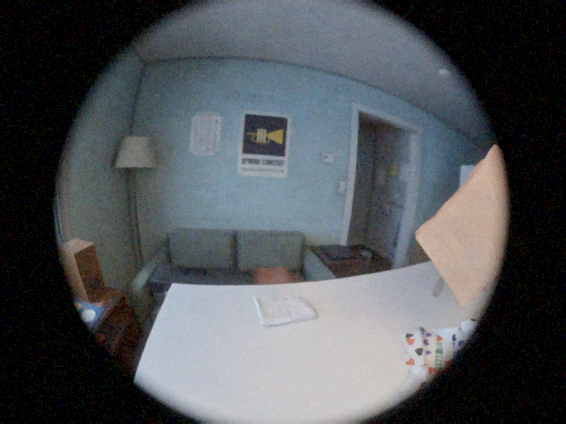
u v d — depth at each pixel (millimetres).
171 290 648
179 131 1550
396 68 1313
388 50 1080
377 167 3462
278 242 1570
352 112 1823
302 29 1044
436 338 407
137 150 1178
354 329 527
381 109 1900
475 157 2503
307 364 397
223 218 1793
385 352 409
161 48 1118
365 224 3763
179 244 1401
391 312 594
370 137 3426
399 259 2406
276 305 632
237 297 680
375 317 577
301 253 1647
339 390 306
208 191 1717
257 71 1574
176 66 1389
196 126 1575
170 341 406
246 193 1792
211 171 1688
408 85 1553
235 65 1517
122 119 1229
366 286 793
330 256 1676
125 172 1450
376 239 3456
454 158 2325
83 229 866
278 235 1587
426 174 2217
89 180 921
